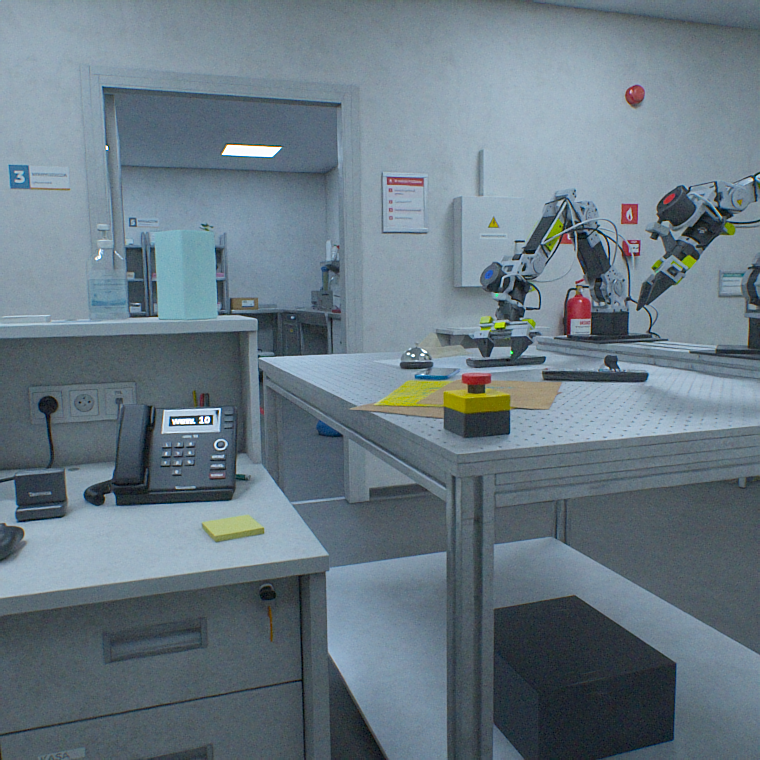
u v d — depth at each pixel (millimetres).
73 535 1111
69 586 917
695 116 4225
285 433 5726
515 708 1371
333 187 8899
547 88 3909
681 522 3425
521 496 907
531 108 3893
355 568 2294
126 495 1262
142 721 1041
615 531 3313
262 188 9011
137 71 3257
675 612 1951
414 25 3641
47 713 998
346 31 3539
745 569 2847
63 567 981
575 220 1929
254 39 3409
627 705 1354
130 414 1308
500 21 3781
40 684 991
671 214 1466
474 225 3749
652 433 959
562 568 2269
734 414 1092
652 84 4110
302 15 3465
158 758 1052
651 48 4081
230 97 3431
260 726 1098
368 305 3734
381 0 3575
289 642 1097
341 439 5462
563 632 1510
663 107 4150
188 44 3321
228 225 8934
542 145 3939
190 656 1052
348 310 3692
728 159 4333
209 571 965
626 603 2011
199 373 1641
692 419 1056
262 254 9104
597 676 1338
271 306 9199
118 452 1262
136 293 8690
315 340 8330
